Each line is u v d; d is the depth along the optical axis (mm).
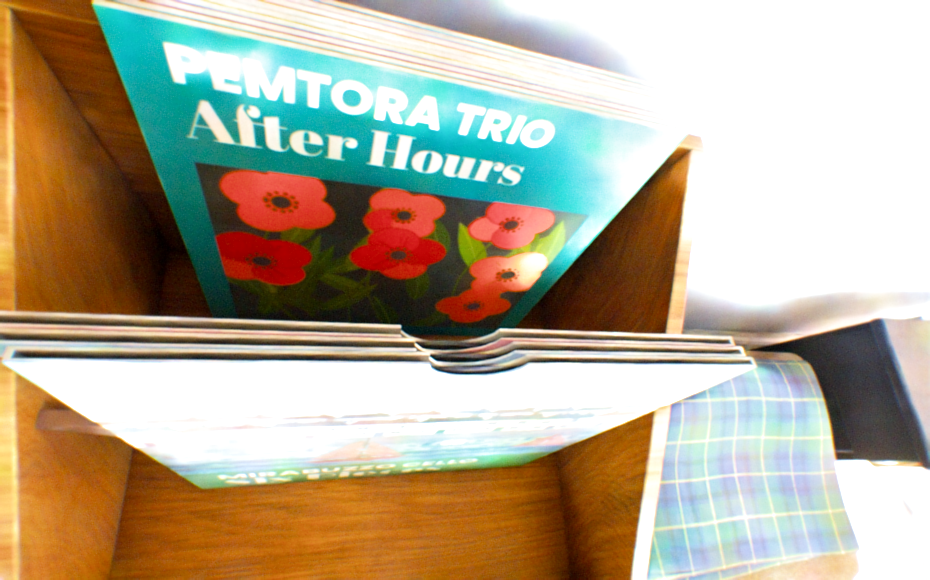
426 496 453
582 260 483
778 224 582
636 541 380
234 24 202
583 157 291
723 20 290
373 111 243
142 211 377
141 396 174
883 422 807
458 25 283
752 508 692
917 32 307
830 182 489
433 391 211
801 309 1004
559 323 521
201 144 249
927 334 839
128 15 188
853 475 1404
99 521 333
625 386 242
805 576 716
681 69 327
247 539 394
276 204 297
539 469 501
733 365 231
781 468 732
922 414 759
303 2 217
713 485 682
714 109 369
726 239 619
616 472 409
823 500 738
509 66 250
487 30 288
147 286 398
